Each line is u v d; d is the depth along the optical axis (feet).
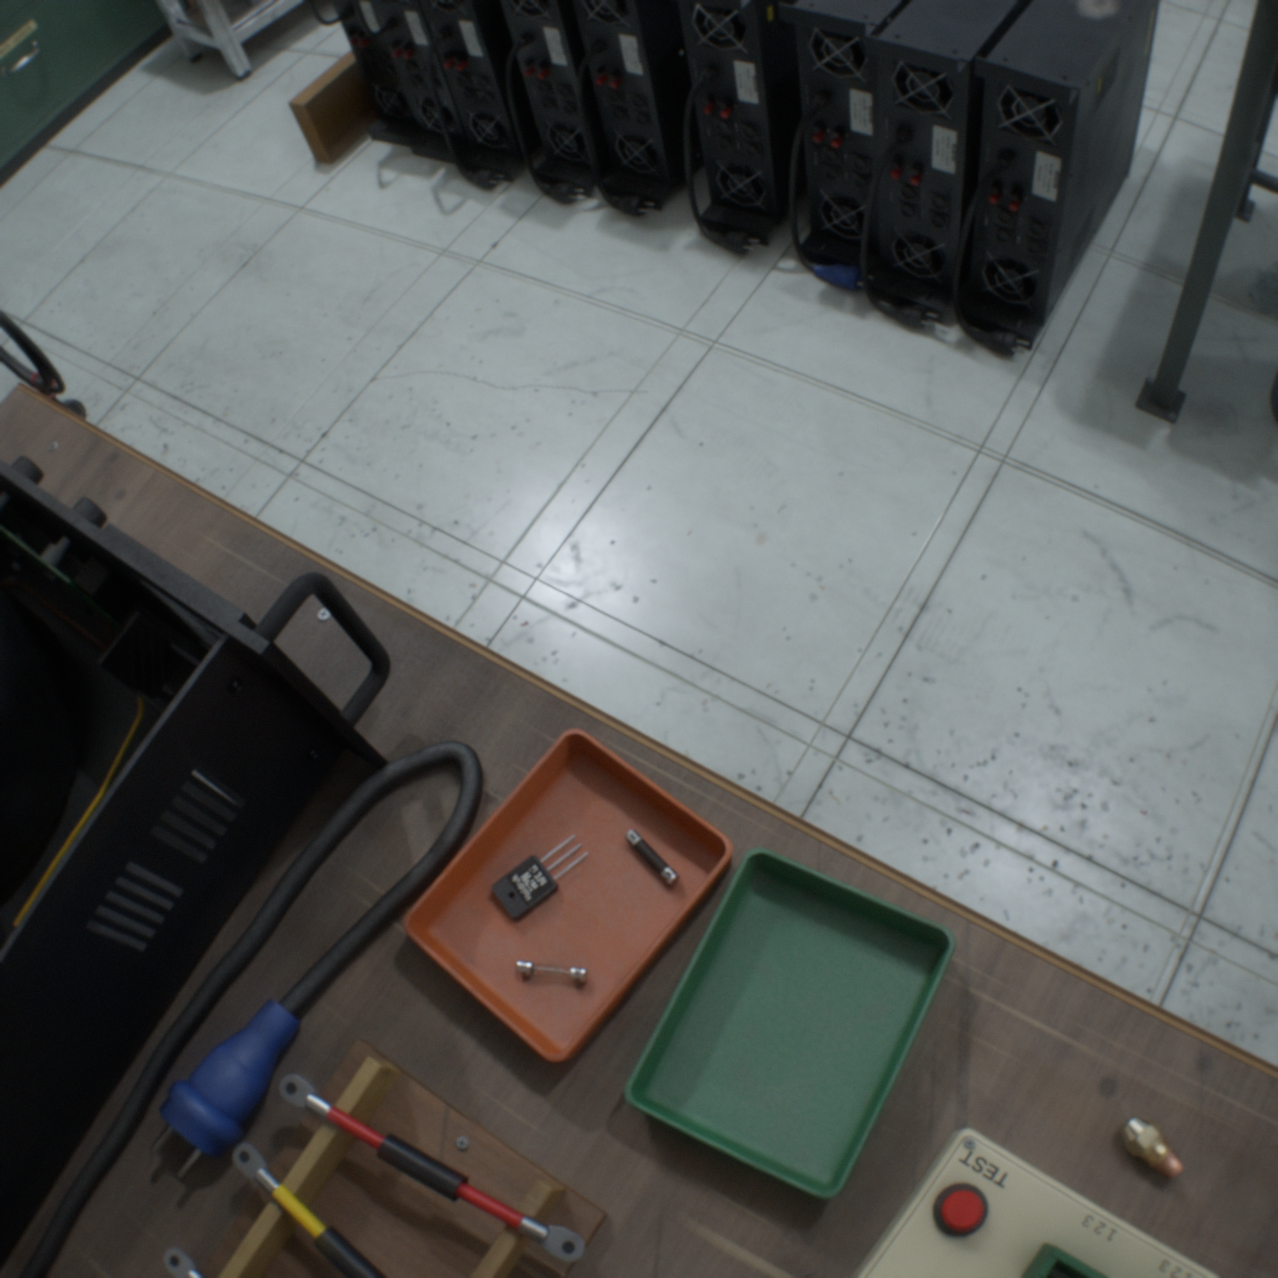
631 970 1.550
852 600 4.759
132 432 6.030
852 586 4.790
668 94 5.567
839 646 4.668
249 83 7.791
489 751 1.836
